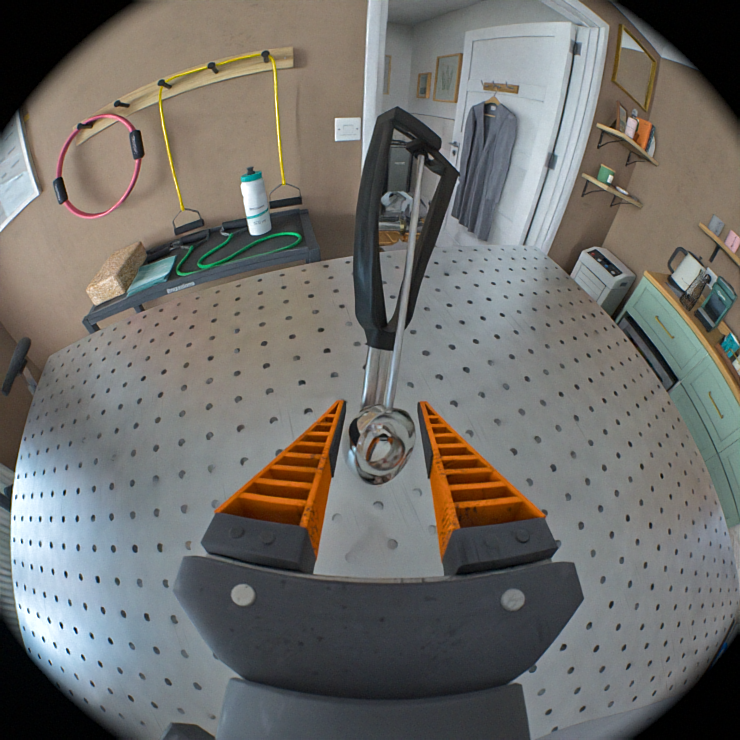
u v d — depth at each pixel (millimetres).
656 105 432
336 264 603
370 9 304
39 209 348
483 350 466
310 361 436
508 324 511
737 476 395
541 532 64
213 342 455
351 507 310
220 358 434
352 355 447
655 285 797
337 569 265
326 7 282
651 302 852
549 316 540
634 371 461
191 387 397
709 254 621
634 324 1017
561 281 641
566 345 489
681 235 768
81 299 730
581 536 276
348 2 276
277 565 62
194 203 713
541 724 102
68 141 247
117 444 322
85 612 142
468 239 1920
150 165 528
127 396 376
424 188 2485
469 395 410
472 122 1255
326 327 482
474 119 1236
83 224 527
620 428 376
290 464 105
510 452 369
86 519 236
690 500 270
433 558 275
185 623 193
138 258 659
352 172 821
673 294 749
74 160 332
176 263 676
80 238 556
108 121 309
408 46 1482
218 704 127
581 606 214
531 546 60
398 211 1890
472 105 1237
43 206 354
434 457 105
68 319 748
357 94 583
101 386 382
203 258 673
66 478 263
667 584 189
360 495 320
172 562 239
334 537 288
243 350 445
